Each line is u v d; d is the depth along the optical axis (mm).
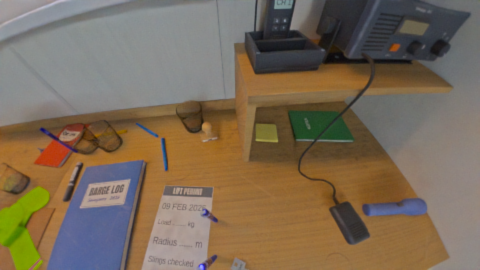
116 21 332
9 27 229
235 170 421
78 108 540
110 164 431
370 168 394
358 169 396
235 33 380
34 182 422
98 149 500
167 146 491
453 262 219
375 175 380
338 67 286
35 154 501
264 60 256
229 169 425
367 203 337
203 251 300
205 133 496
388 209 296
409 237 275
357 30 211
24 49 341
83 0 228
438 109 277
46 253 294
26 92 452
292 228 320
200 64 445
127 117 586
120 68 431
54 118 559
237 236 317
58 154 478
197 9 331
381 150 429
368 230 300
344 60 297
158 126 555
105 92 495
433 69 276
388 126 415
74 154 491
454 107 241
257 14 347
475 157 202
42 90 456
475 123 201
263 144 474
